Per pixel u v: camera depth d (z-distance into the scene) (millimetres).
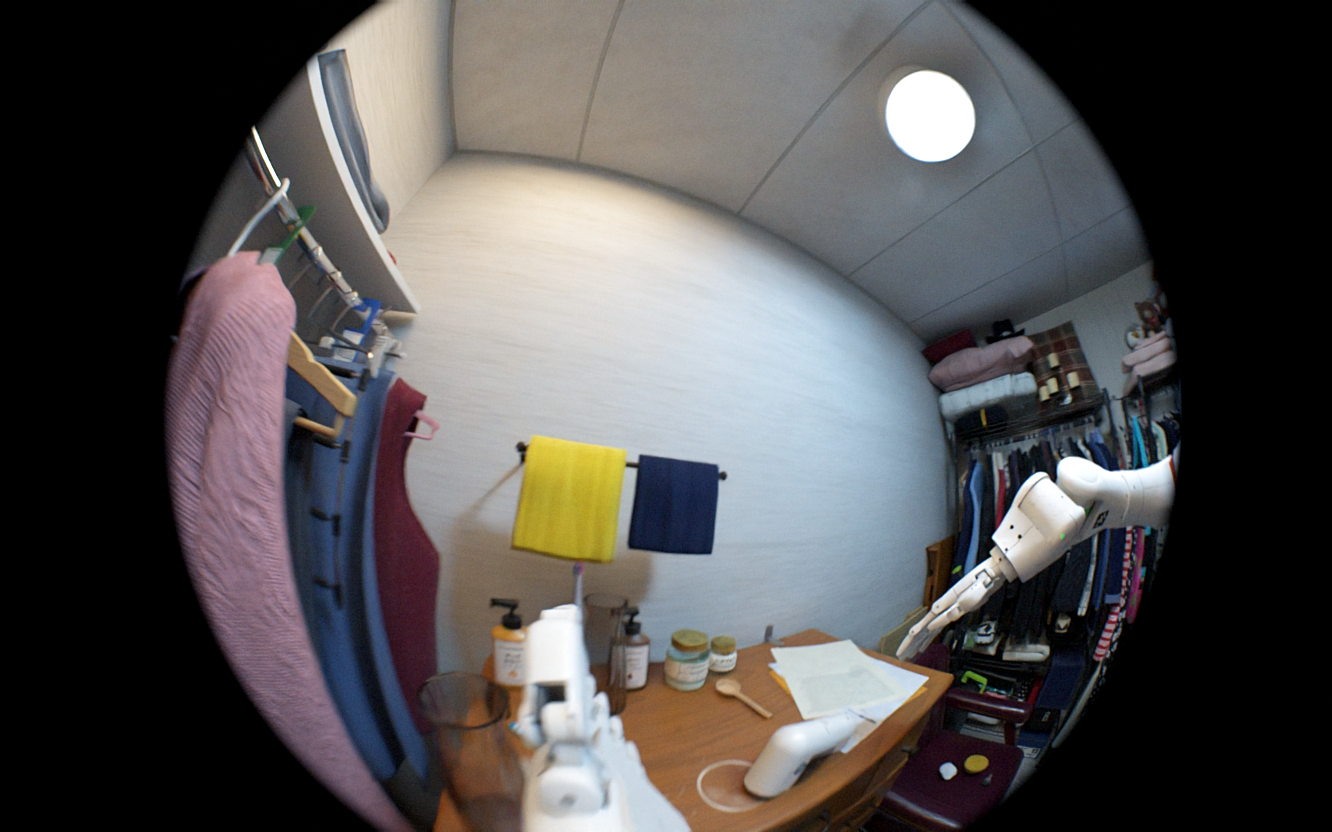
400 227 469
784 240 981
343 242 216
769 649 526
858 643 698
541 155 662
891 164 528
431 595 313
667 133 612
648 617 515
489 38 209
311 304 279
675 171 751
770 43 286
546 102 474
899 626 728
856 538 773
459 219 542
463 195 557
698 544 431
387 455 319
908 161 489
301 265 208
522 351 548
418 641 264
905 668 322
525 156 653
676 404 647
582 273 637
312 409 197
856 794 124
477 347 513
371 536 215
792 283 924
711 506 455
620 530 542
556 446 403
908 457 996
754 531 646
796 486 721
